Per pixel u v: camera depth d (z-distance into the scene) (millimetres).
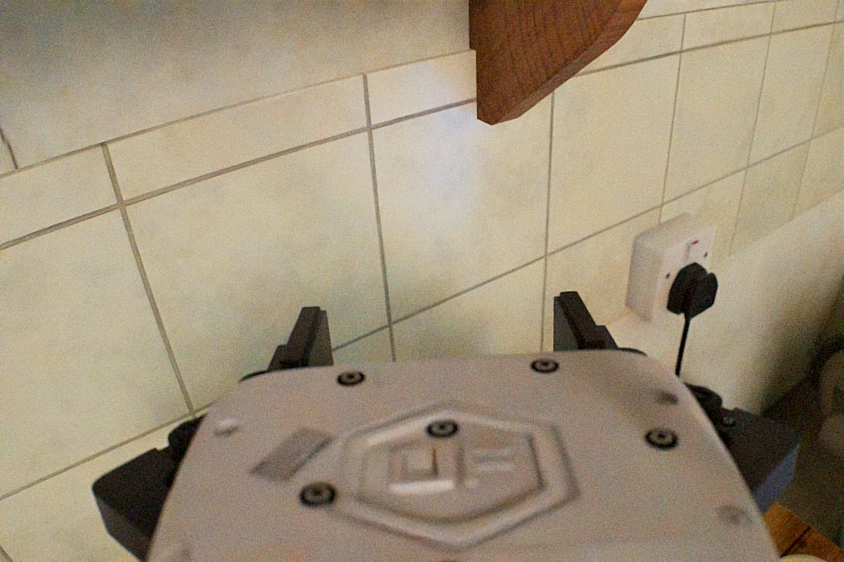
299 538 91
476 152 472
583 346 180
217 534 93
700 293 645
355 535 91
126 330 361
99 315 346
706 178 684
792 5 647
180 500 101
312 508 97
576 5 347
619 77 530
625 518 94
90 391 361
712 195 707
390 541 90
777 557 90
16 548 367
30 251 306
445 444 114
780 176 795
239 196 372
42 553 381
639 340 762
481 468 107
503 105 429
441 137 446
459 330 546
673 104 591
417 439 116
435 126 439
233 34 335
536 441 113
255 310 414
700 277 646
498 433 117
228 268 388
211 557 88
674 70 570
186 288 376
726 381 1002
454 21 419
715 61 603
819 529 977
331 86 378
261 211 386
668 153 620
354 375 135
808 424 1167
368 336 486
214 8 321
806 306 1098
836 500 1022
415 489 102
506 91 421
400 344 510
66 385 349
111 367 364
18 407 334
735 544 90
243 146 360
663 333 793
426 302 508
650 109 574
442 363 141
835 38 740
